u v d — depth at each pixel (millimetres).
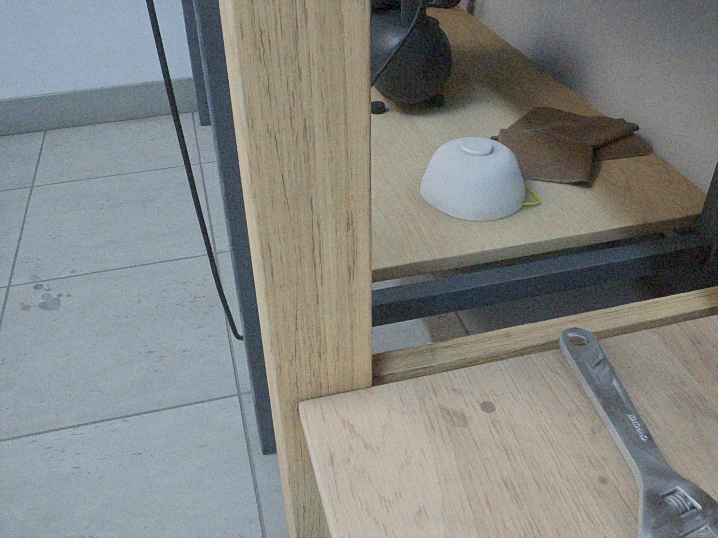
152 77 1425
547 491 423
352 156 387
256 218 394
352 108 370
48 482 724
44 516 691
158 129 1414
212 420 792
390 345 889
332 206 402
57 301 969
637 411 473
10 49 1322
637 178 828
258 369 675
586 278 730
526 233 736
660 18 884
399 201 792
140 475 731
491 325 917
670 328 541
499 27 1338
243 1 324
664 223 759
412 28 852
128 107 1439
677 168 902
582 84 1089
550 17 1148
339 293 441
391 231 743
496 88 1055
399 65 912
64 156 1325
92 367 863
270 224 398
